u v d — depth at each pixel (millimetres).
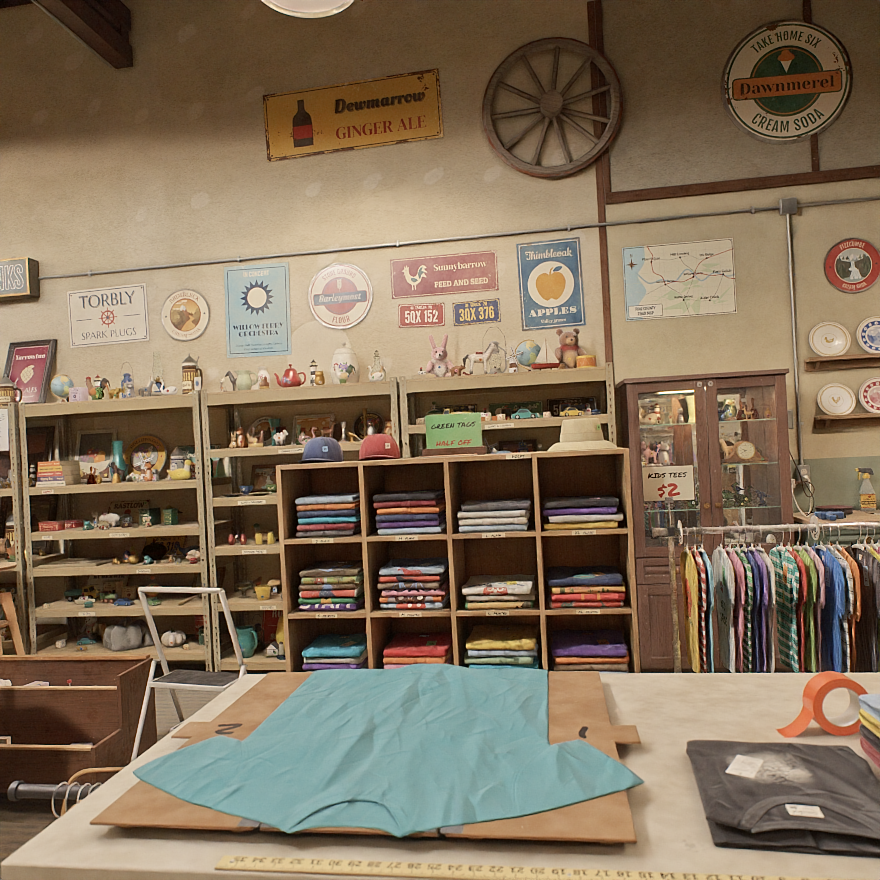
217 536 4988
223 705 1544
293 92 4881
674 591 2684
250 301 4939
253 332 4936
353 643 2923
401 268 4777
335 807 1022
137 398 4538
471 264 4705
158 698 4325
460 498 3038
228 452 4446
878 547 2533
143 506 5045
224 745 1254
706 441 4104
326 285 4853
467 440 2984
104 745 2981
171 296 5024
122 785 1185
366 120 4805
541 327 4638
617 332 4570
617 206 4566
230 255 4963
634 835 914
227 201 4965
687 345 4505
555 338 4629
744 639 2617
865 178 4339
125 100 5077
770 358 4431
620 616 2980
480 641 2771
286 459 4909
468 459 2711
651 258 4532
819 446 4390
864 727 1150
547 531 2667
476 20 4696
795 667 2548
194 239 5003
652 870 879
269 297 4918
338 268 4839
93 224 5119
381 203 4799
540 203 4639
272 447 4403
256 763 1176
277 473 2825
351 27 4824
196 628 4813
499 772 1099
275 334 4912
